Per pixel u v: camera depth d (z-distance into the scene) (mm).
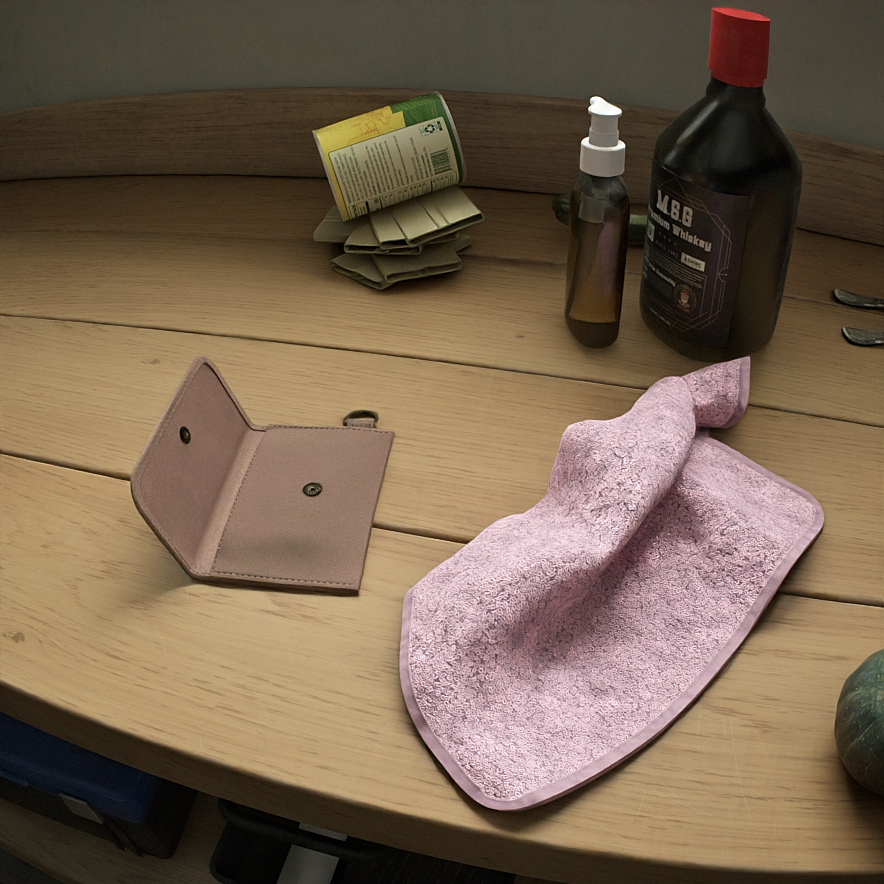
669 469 389
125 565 415
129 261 684
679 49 654
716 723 333
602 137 474
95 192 825
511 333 569
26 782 858
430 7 690
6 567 413
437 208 623
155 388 535
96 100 808
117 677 360
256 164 807
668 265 512
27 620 385
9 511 447
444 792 316
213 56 769
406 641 360
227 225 727
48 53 801
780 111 660
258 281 640
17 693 354
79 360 567
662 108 694
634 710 337
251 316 599
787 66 631
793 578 392
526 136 720
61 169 867
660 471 385
